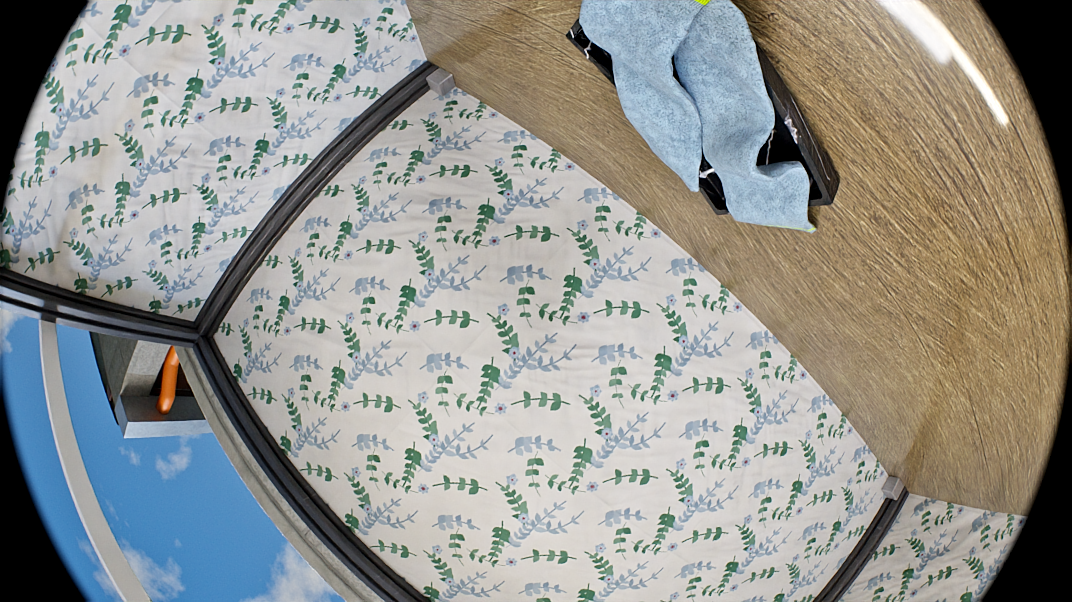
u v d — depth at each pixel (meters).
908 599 0.199
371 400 0.507
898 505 0.385
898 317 0.249
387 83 0.558
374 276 0.543
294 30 0.331
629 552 0.450
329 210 0.571
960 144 0.095
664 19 0.190
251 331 0.535
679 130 0.293
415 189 0.569
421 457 0.489
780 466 0.462
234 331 0.536
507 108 0.560
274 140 0.449
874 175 0.186
